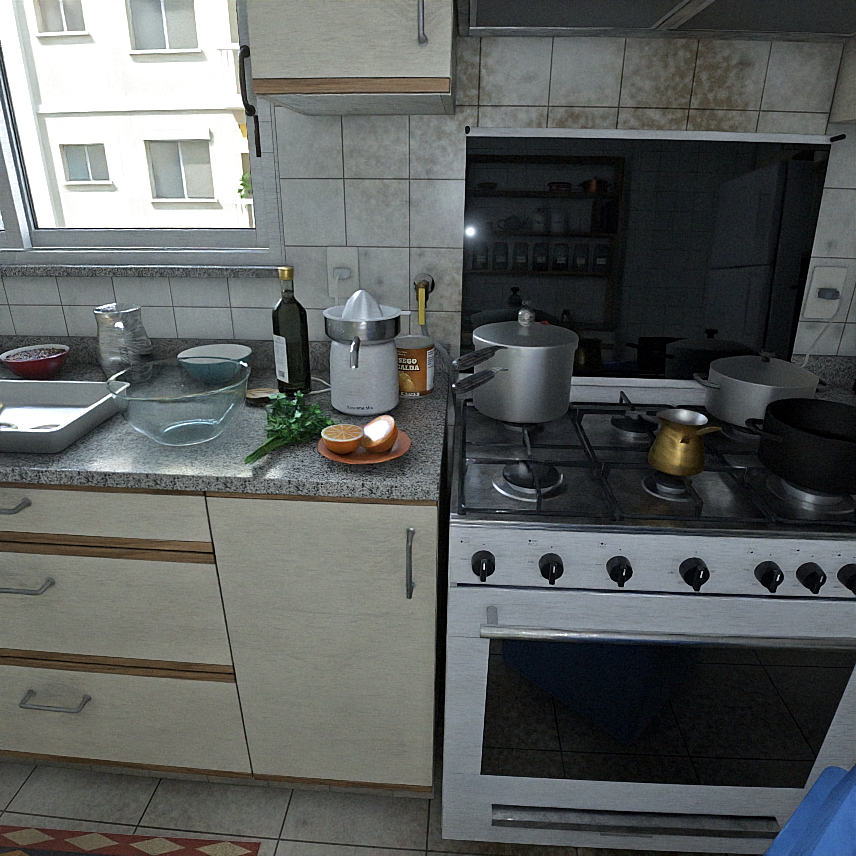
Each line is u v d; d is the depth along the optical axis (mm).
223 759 1259
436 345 1397
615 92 1223
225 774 1277
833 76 1183
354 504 985
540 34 1171
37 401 1239
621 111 1237
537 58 1209
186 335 1494
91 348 1500
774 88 1200
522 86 1231
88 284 1457
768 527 877
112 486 971
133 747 1265
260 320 1466
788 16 990
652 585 921
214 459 1007
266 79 948
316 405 1146
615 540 893
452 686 1022
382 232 1366
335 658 1122
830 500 945
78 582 1091
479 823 1180
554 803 1127
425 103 1065
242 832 1288
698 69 1196
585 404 1351
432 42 914
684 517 891
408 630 1083
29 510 1034
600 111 1239
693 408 1339
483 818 1173
